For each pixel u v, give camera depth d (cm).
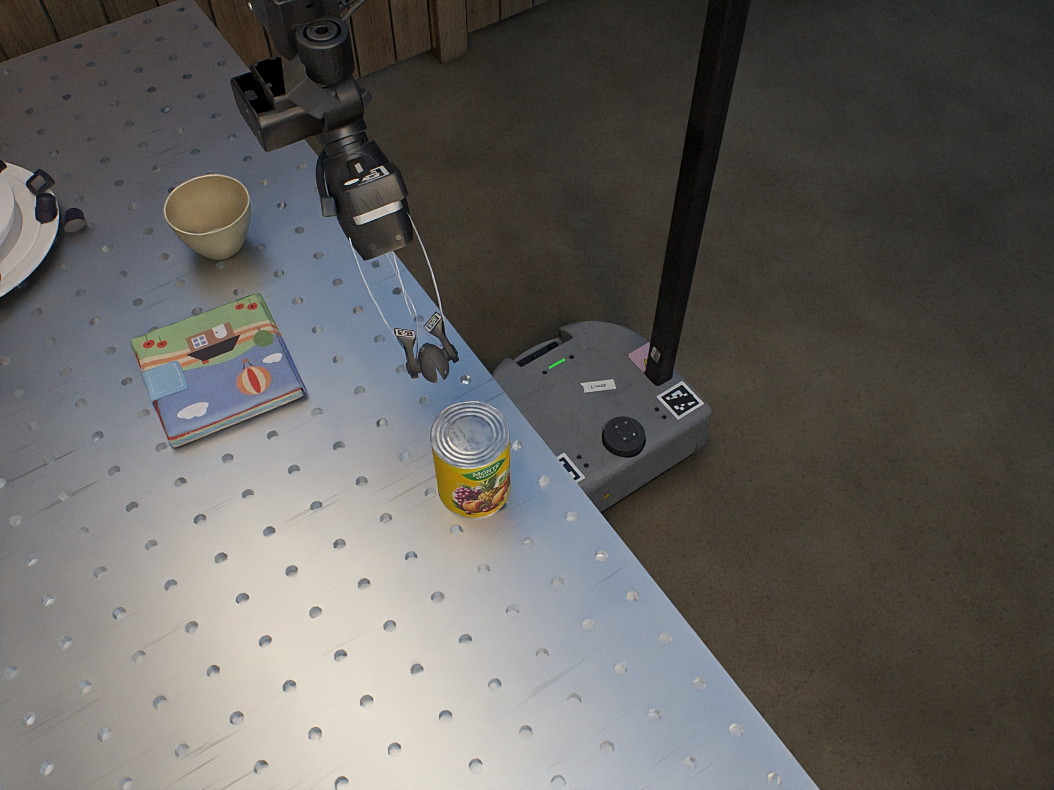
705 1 267.7
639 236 218.4
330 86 83.6
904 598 170.5
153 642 93.2
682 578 172.5
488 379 110.5
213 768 86.7
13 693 90.3
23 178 125.4
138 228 123.4
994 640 166.2
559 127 238.6
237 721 90.2
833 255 215.4
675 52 255.2
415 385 110.0
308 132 84.7
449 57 251.7
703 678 91.5
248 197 116.6
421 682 91.1
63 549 98.6
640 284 210.6
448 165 231.1
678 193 140.9
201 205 120.8
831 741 156.8
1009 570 173.4
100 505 101.4
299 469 104.7
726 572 173.2
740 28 117.6
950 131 238.4
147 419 107.3
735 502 181.0
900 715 159.1
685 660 92.3
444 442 93.9
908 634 166.8
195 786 85.8
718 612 169.0
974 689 161.5
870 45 257.2
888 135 237.5
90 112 135.8
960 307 207.2
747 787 85.9
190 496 102.0
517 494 102.2
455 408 96.1
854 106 243.4
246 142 132.4
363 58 239.2
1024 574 173.0
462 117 240.6
